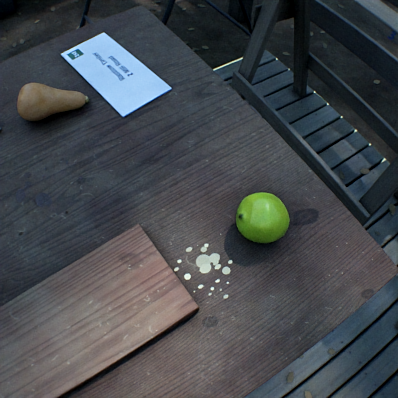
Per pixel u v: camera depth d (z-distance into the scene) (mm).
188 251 510
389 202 1452
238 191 559
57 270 492
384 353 1152
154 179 567
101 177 568
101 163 580
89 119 626
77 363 414
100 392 415
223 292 482
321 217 539
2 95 659
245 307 473
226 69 1819
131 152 592
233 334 455
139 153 591
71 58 704
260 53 1319
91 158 585
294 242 519
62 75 684
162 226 528
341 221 536
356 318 1217
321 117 1673
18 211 536
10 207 539
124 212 538
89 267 476
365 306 1238
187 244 515
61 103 602
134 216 535
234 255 508
